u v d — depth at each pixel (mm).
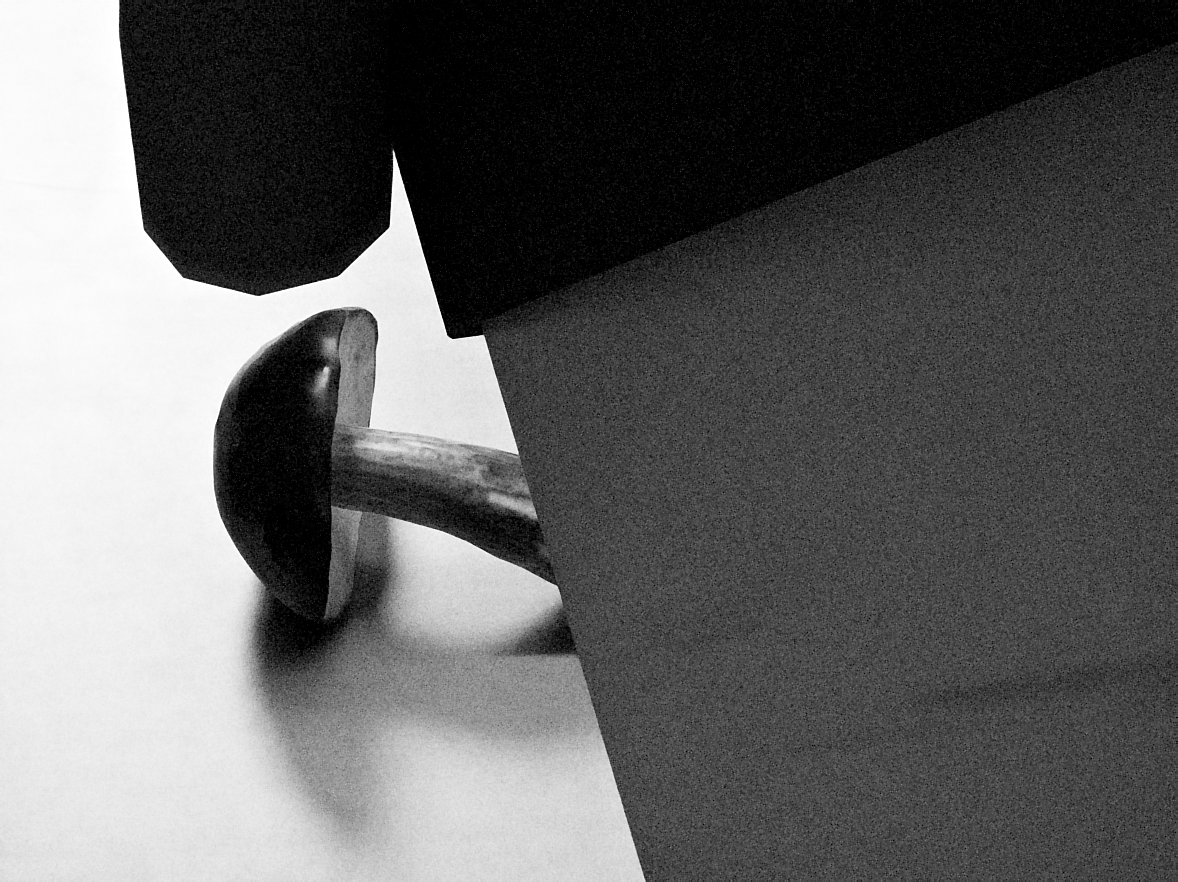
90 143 274
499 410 261
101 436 250
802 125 52
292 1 60
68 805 225
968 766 57
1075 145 51
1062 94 51
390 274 270
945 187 54
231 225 67
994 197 53
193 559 244
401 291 268
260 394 221
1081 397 53
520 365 66
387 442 229
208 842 225
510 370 67
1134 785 54
